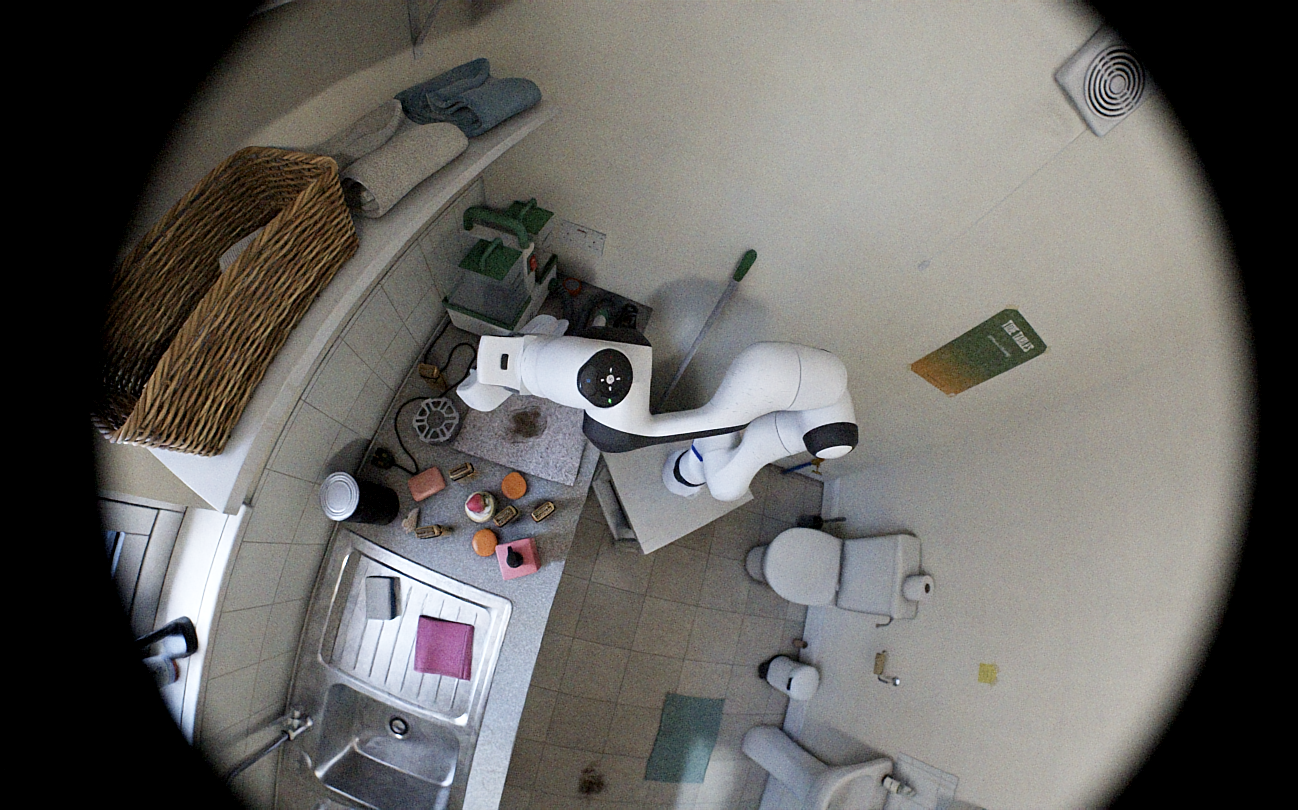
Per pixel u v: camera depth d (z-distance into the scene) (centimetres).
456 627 63.2
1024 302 64.4
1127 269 40.6
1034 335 71.0
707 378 146.0
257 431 20.0
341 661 49.5
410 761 54.4
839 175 58.1
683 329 120.2
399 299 65.0
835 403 55.0
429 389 80.4
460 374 84.8
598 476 149.8
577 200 79.6
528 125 46.9
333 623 51.9
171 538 21.7
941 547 123.2
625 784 119.9
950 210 54.7
